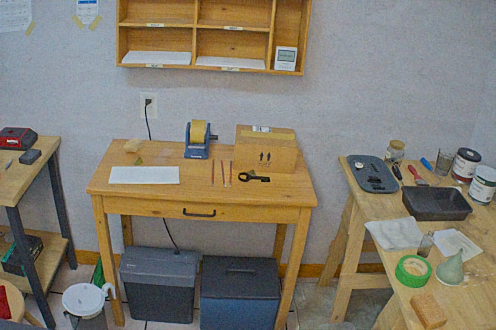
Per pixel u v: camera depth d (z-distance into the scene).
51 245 1.797
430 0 1.422
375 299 1.945
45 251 1.753
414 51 1.527
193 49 1.378
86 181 1.783
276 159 1.475
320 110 1.648
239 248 1.983
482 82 1.588
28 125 1.640
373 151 1.744
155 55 1.438
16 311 1.136
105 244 1.443
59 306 1.726
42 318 1.639
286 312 1.641
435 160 1.775
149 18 1.413
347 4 1.440
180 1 1.408
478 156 1.539
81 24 1.444
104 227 1.405
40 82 1.549
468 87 1.601
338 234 1.748
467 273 1.079
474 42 1.500
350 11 1.453
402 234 1.241
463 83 1.592
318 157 1.752
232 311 1.657
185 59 1.412
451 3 1.423
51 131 1.658
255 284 1.675
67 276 1.912
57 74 1.537
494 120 1.528
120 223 1.898
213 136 1.484
